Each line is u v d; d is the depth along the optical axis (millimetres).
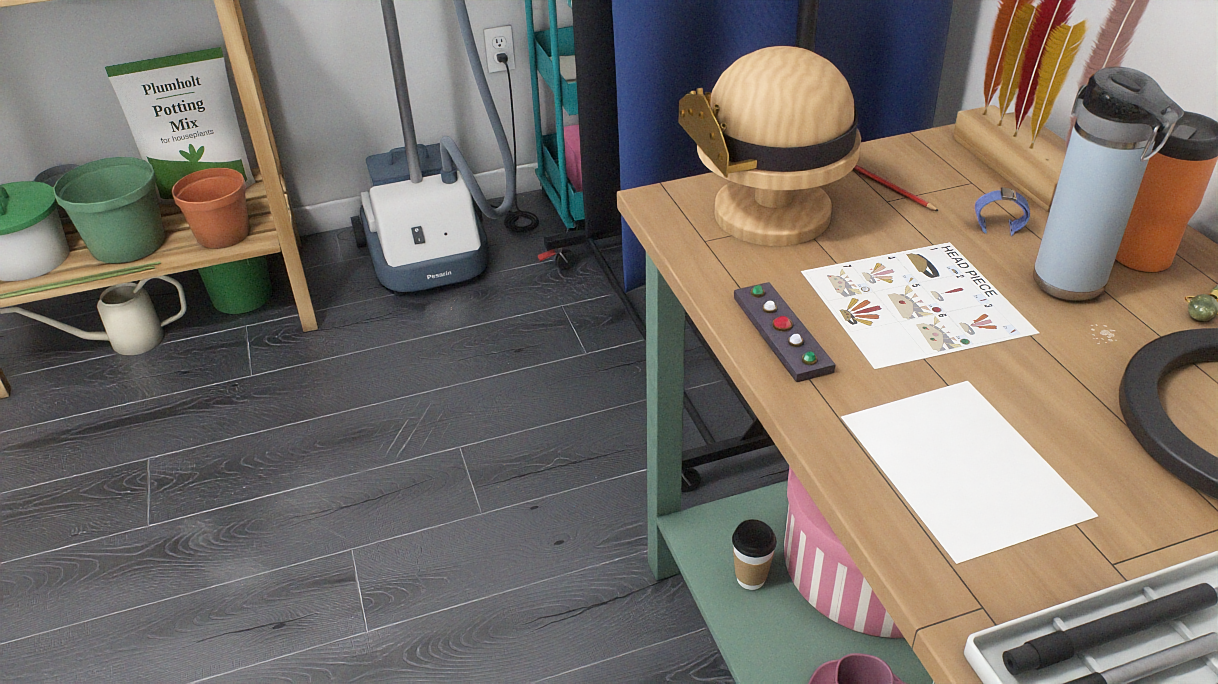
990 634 824
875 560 907
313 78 2513
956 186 1393
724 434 2119
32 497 2031
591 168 1708
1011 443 1014
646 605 1795
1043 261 1183
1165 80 1323
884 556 911
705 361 2301
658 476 1670
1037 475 980
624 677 1686
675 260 1274
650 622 1768
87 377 2312
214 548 1919
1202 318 1143
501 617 1783
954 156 1457
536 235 2716
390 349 2362
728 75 1230
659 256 1288
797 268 1254
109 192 2289
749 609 1579
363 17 2466
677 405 1586
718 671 1690
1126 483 970
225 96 2331
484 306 2480
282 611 1805
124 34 2314
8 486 2056
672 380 1551
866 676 1433
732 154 1222
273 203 2203
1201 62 1265
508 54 2636
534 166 2851
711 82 1562
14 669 1727
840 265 1256
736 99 1202
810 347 1118
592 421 2159
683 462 1935
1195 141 1117
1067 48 1290
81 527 1967
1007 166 1394
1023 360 1111
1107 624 816
